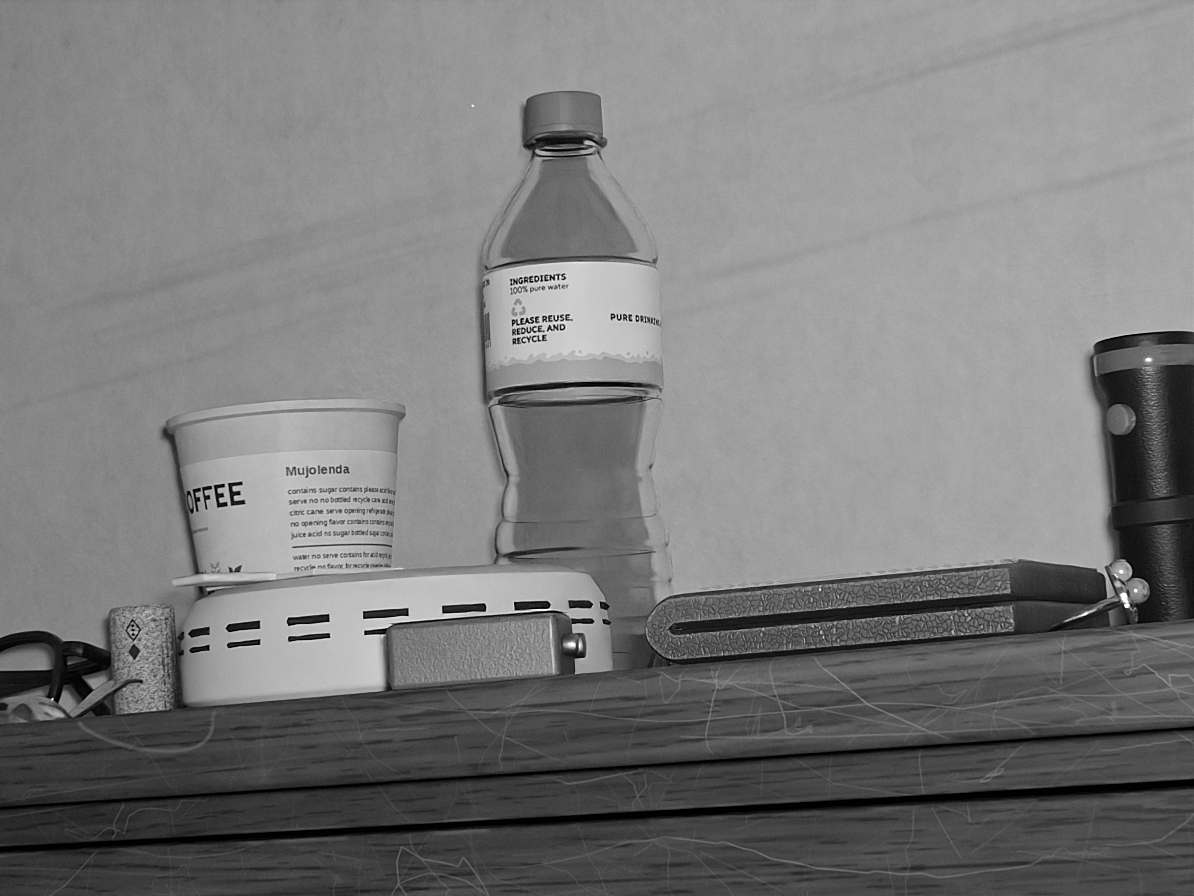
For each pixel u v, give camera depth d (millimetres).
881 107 1043
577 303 957
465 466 1137
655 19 1097
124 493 1234
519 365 961
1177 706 589
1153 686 592
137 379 1233
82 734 752
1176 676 589
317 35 1187
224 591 855
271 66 1199
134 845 799
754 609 675
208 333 1212
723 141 1078
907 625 662
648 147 1096
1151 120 985
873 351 1040
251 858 768
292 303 1188
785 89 1065
